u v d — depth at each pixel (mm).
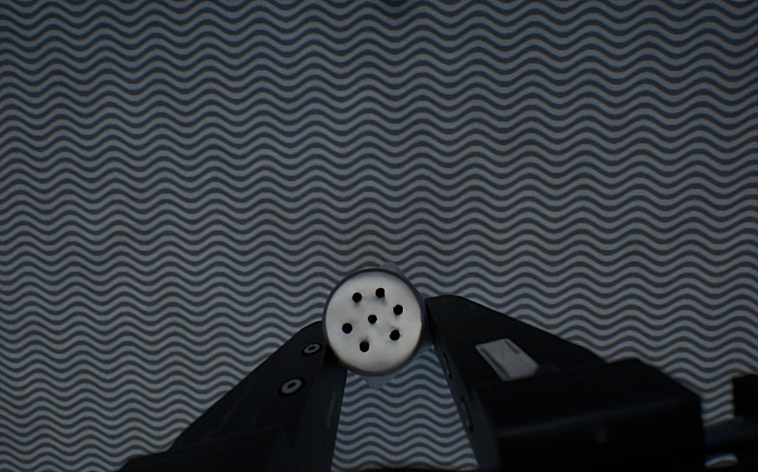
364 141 266
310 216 273
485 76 258
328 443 89
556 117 258
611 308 270
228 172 273
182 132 272
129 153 275
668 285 266
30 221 284
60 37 269
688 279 265
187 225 279
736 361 269
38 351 295
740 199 258
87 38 268
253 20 261
